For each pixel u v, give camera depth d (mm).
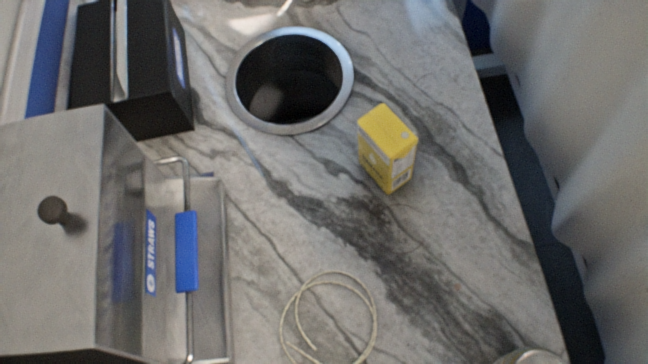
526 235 613
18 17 596
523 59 816
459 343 566
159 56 646
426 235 621
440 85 712
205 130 707
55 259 417
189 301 525
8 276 413
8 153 464
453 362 558
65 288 405
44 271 413
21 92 576
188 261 537
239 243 634
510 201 632
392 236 623
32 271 413
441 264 605
